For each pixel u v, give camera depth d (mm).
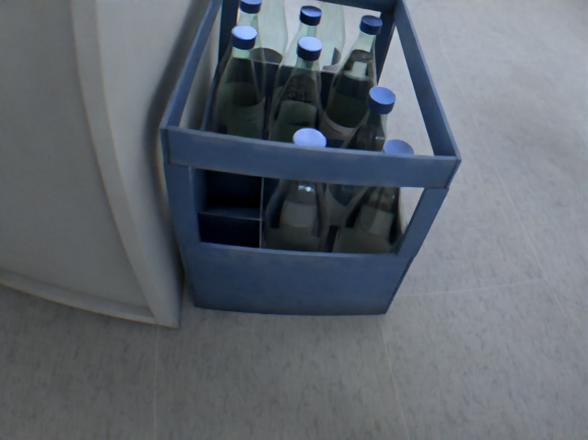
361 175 367
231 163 317
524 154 978
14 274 243
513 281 654
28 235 231
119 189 231
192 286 387
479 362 500
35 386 189
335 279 443
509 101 1156
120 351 301
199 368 341
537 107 1179
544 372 509
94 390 239
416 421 393
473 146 941
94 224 251
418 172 387
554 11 1924
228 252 370
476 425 408
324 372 412
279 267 404
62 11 177
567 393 482
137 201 261
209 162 310
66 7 178
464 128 987
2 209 210
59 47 185
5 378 167
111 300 302
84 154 221
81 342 277
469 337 534
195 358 350
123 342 313
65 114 204
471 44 1366
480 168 886
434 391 440
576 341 573
